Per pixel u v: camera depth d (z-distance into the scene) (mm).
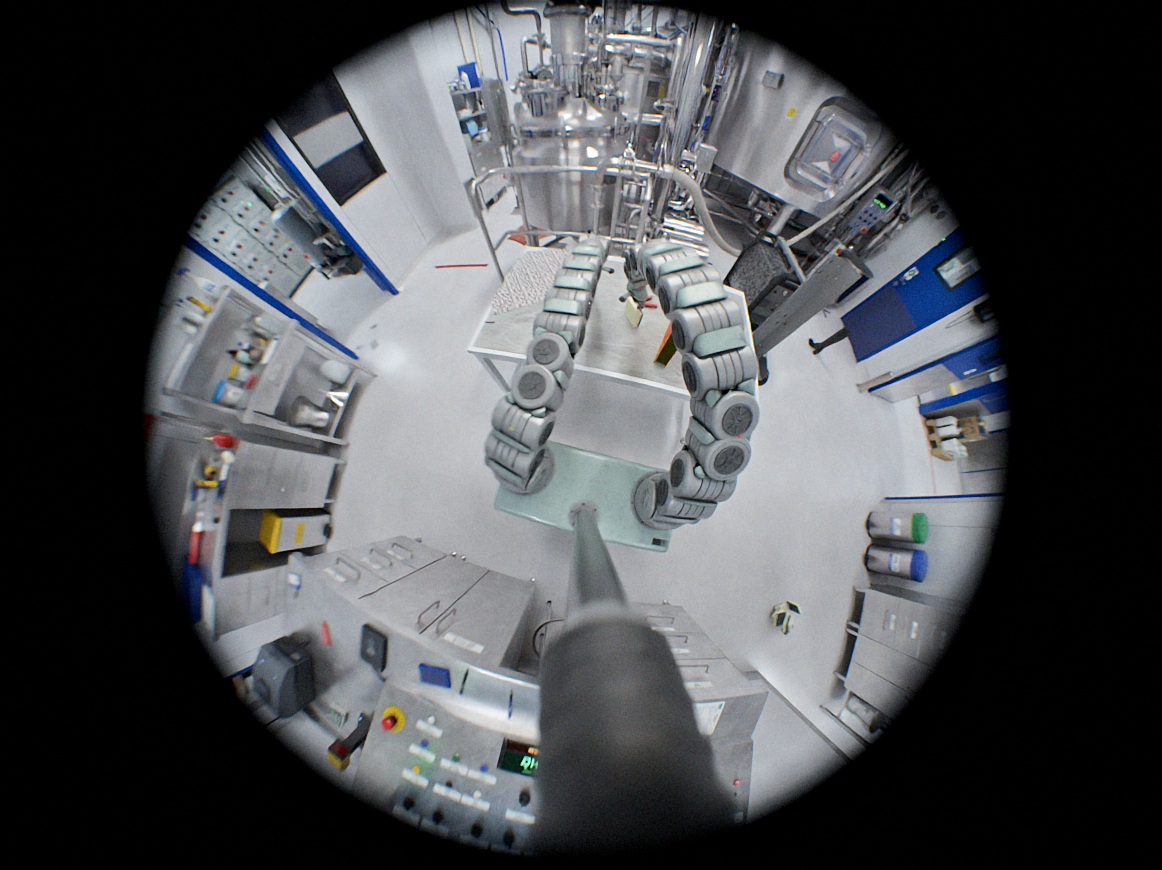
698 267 316
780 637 1061
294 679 280
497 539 1353
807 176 977
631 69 758
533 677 454
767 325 1235
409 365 1741
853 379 1701
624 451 1513
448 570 996
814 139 689
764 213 1819
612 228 1157
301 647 356
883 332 1379
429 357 1756
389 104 793
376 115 786
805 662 954
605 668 57
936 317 783
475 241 2267
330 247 1909
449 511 1400
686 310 292
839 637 974
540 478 532
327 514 1308
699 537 1337
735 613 1160
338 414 1415
